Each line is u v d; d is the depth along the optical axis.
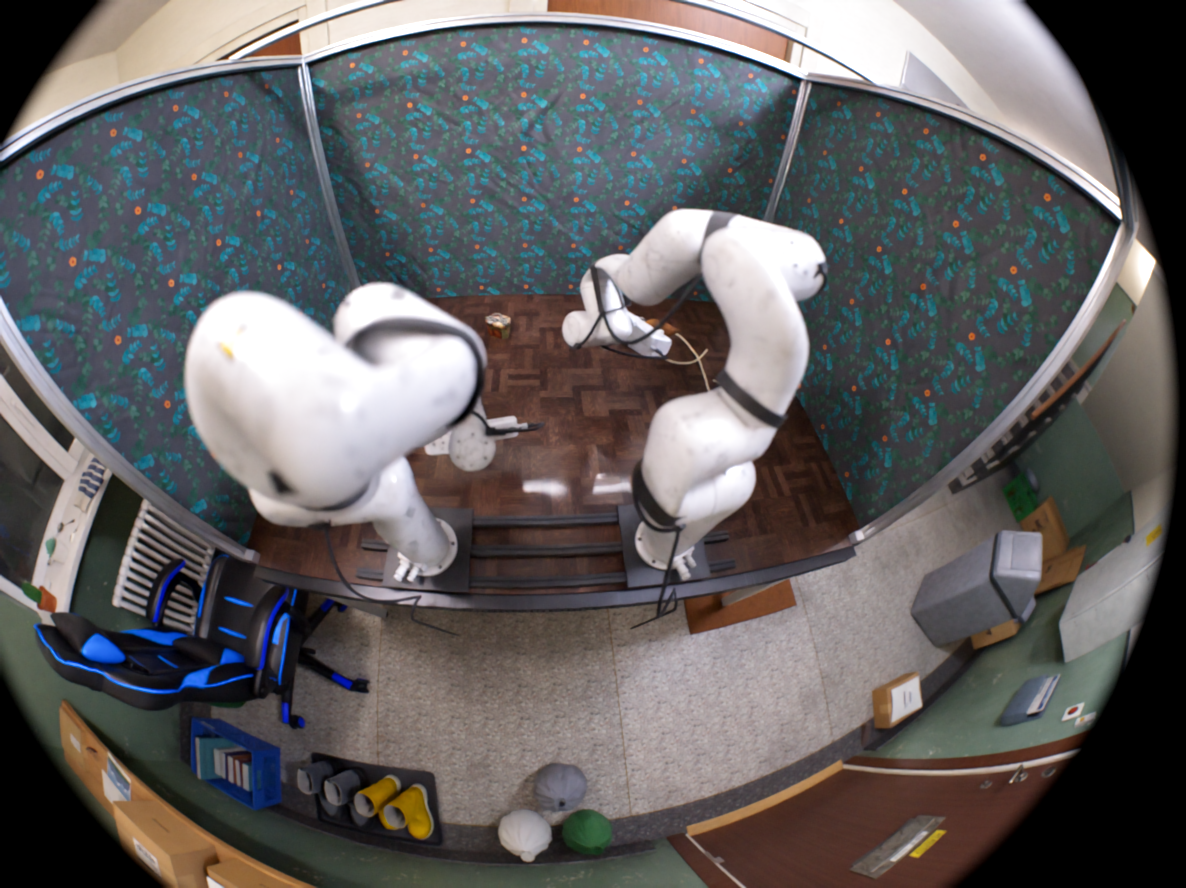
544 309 1.233
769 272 0.253
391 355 0.239
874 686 0.967
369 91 0.664
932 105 0.270
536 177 0.955
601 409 0.935
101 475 0.532
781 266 0.274
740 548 0.687
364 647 1.162
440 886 0.377
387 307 0.246
